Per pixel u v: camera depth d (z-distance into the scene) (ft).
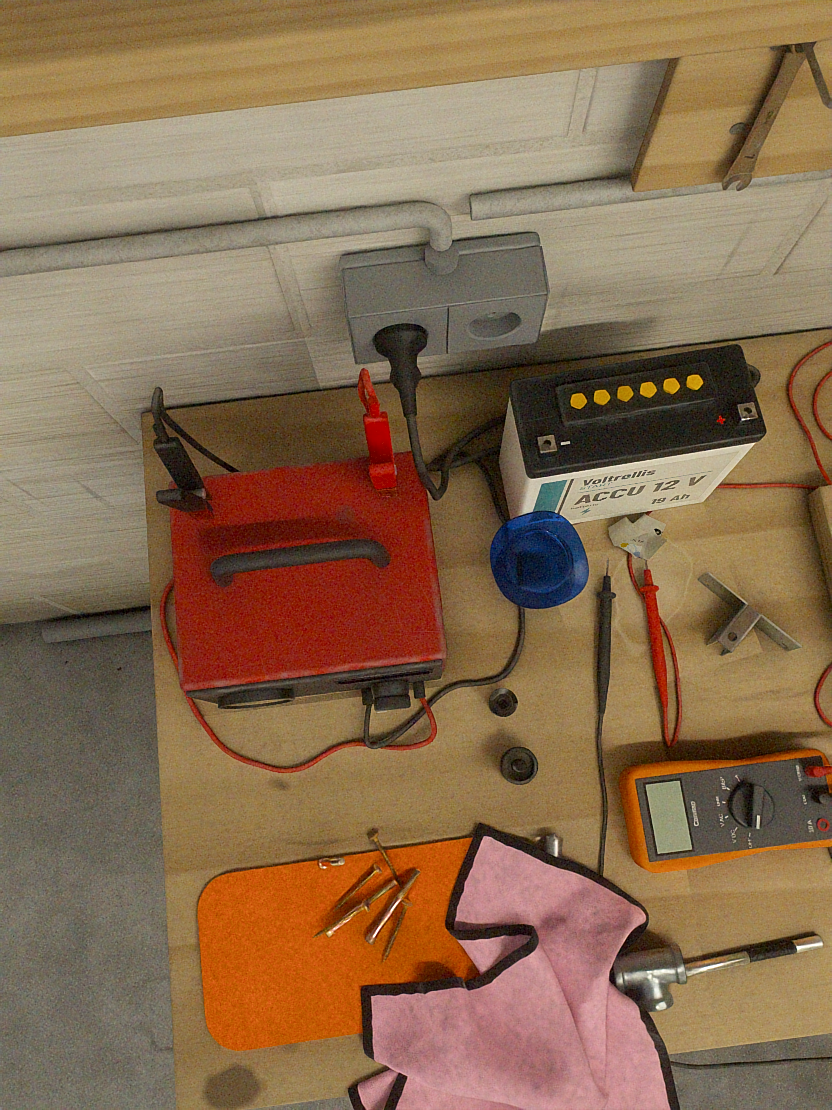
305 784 2.414
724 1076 4.867
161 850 5.204
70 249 1.807
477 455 2.581
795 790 2.271
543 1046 2.170
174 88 0.577
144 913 5.123
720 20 0.578
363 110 1.583
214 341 2.353
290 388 2.689
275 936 2.311
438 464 2.583
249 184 1.752
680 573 2.534
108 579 4.744
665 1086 2.214
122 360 2.391
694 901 2.325
